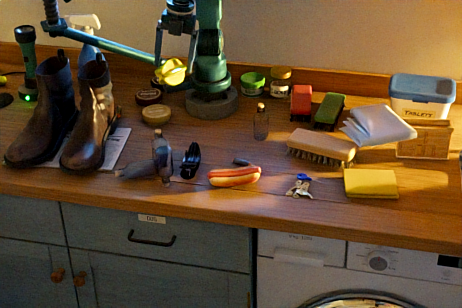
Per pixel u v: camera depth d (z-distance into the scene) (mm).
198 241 1757
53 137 1845
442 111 1861
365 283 1736
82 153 1759
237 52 2131
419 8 1926
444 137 1760
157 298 1912
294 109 1951
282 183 1730
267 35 2077
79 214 1808
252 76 2102
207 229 1729
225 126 1962
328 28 2020
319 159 1790
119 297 1947
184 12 1729
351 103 2049
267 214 1630
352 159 1789
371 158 1810
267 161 1811
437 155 1790
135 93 2085
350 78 2063
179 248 1785
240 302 1833
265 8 2034
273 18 2045
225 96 1989
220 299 1855
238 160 1793
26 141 1805
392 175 1703
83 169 1744
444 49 1969
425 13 1929
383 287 1728
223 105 1975
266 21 2055
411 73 2030
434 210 1625
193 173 1752
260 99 2085
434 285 1686
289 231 1628
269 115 2006
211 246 1755
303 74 2093
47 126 1838
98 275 1921
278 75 2031
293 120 1969
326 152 1767
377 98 2069
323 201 1665
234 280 1797
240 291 1812
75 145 1785
